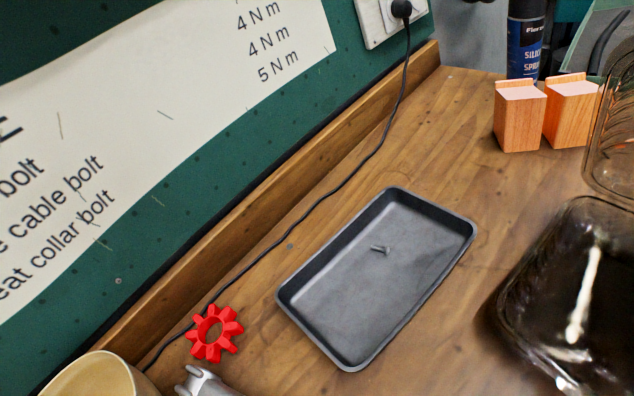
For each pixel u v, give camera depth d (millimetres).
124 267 332
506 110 395
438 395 255
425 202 395
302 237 456
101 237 302
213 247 416
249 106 392
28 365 274
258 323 375
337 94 499
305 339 343
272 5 359
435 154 493
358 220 414
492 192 403
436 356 283
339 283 381
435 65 693
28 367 275
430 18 627
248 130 403
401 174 485
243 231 446
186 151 350
